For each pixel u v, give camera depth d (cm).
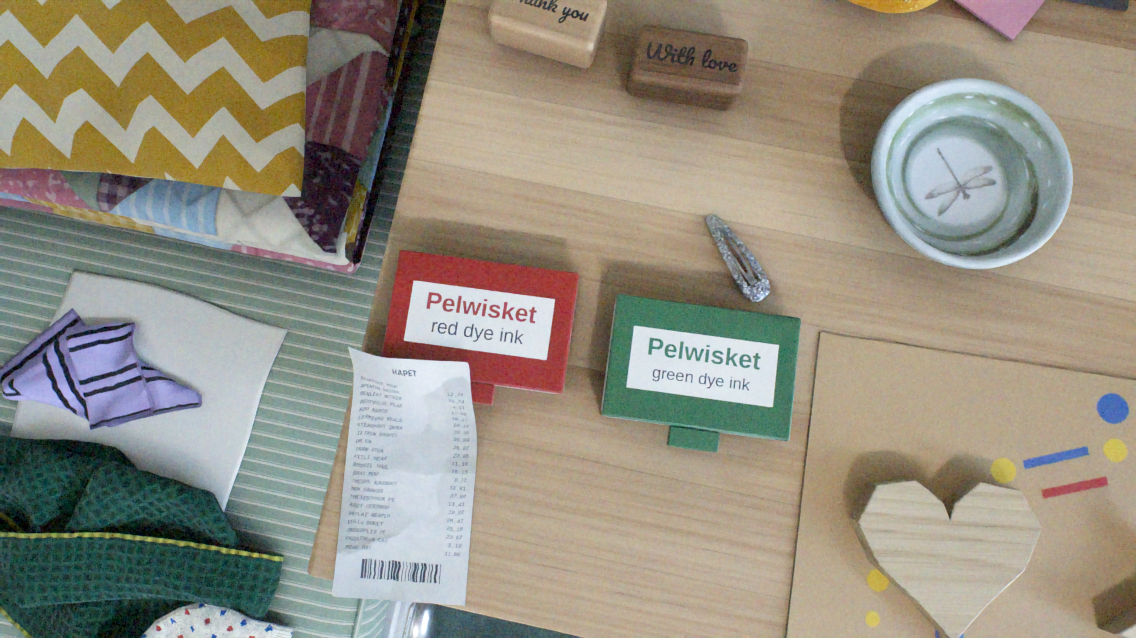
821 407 34.7
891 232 35.9
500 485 34.6
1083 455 34.2
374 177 67.9
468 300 34.0
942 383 34.8
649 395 33.3
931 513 32.9
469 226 36.3
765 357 33.4
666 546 34.1
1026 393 34.6
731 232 35.6
